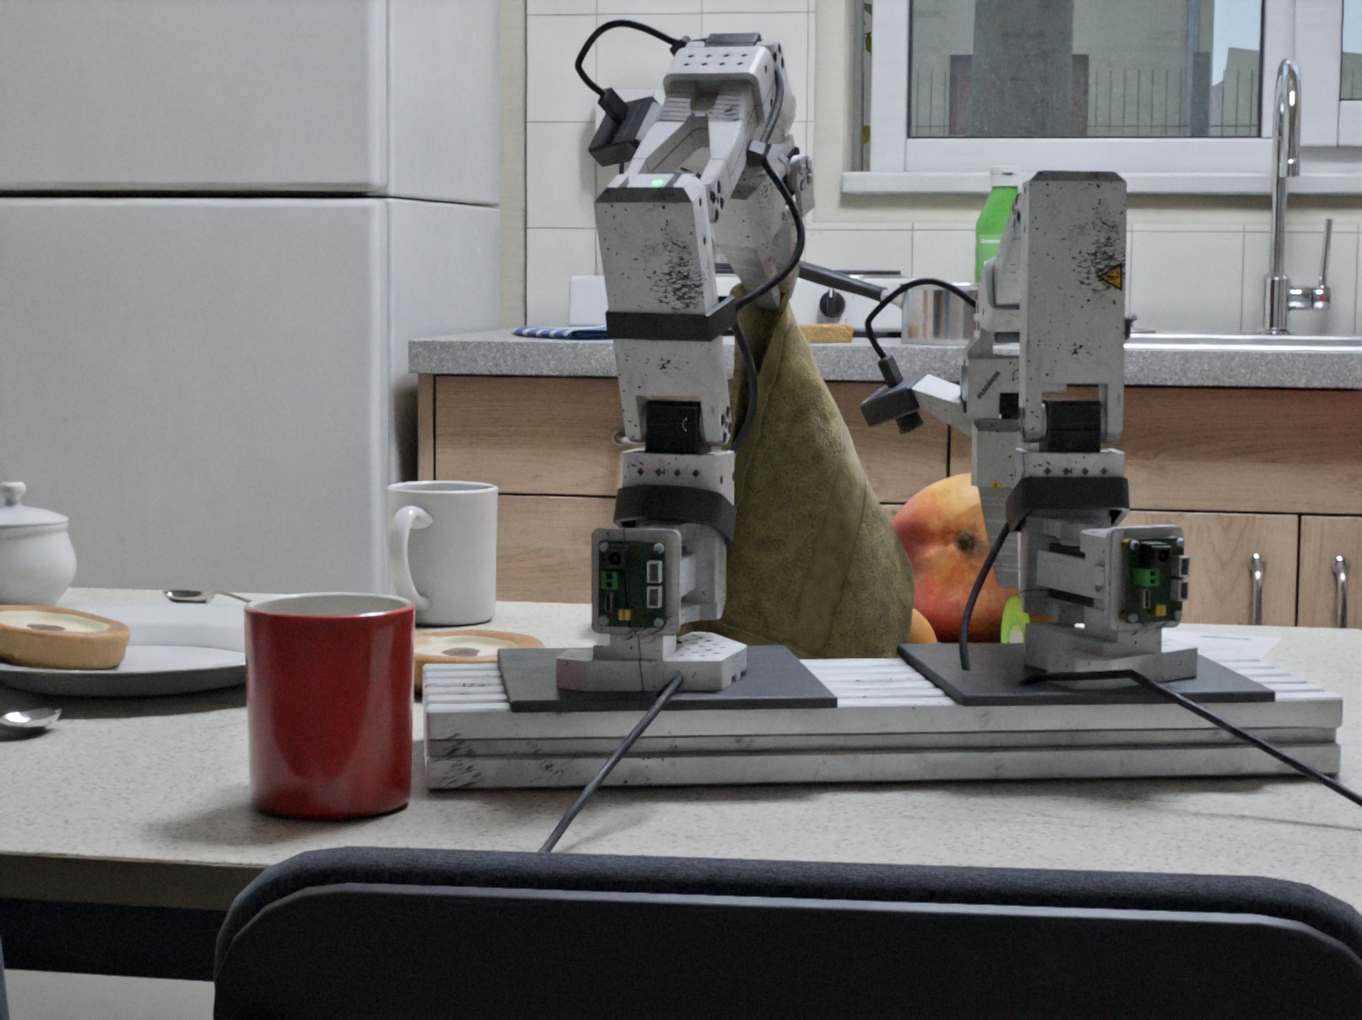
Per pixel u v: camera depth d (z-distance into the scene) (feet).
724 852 3.496
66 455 9.660
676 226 3.951
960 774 3.968
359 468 9.454
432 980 2.757
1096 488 4.198
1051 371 4.214
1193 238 10.900
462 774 3.874
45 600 5.737
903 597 4.674
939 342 9.304
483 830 3.619
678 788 3.916
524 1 11.349
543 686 3.960
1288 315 10.619
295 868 2.798
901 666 4.299
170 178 9.472
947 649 4.367
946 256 11.099
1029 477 4.202
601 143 4.567
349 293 9.392
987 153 11.290
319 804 3.656
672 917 2.703
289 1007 2.786
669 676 3.926
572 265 11.406
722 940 2.704
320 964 2.766
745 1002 2.724
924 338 9.336
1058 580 4.142
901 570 4.694
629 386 4.122
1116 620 3.982
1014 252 4.394
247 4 9.350
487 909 2.724
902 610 4.664
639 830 3.627
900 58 11.316
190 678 4.676
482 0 10.832
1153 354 9.010
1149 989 2.667
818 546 4.626
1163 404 9.150
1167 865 3.440
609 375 9.376
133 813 3.712
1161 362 9.008
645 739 3.926
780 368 4.660
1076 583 4.091
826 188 11.190
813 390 4.675
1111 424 4.224
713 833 3.611
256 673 3.679
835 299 10.117
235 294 9.472
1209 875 2.712
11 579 5.657
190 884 3.428
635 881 2.744
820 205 11.202
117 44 9.456
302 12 9.315
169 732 4.344
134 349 9.567
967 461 9.299
